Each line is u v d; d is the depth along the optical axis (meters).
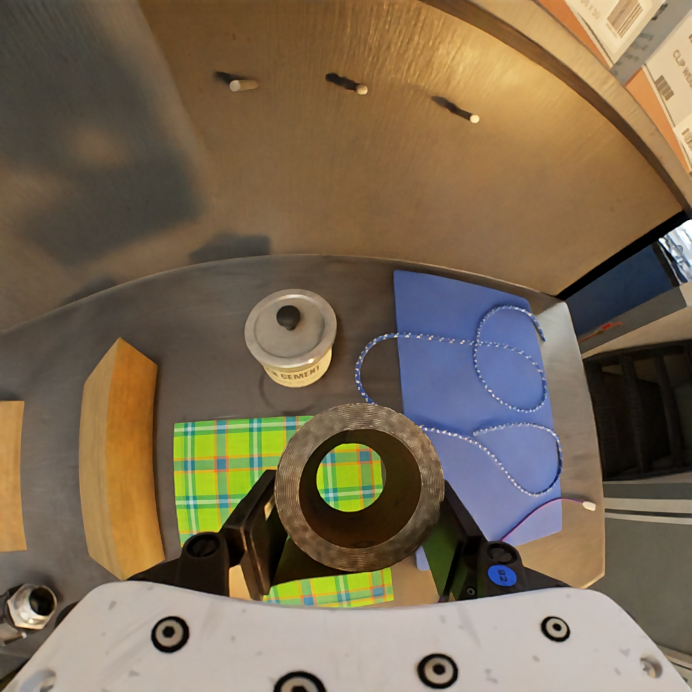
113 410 0.144
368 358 0.313
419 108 0.111
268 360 0.206
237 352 0.259
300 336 0.220
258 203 0.188
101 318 0.178
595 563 0.419
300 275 0.292
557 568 0.382
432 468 0.091
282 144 0.124
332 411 0.083
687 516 0.899
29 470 0.112
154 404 0.217
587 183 0.181
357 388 0.304
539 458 0.383
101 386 0.145
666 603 0.948
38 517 0.113
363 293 0.319
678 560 0.932
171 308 0.227
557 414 0.413
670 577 0.961
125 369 0.158
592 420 0.448
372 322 0.319
